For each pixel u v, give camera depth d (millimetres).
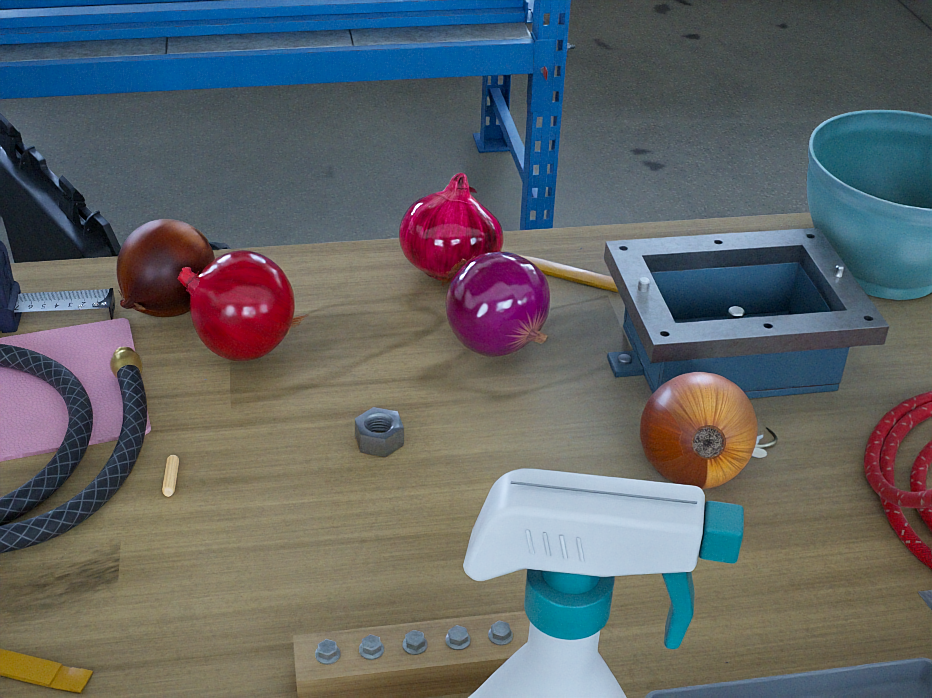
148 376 925
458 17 2289
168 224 949
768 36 3447
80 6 2326
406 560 787
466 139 2923
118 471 822
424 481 844
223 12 2236
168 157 2820
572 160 2857
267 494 830
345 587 768
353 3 2266
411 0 2283
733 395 808
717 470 800
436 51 2226
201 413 893
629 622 751
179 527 804
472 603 760
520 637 707
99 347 945
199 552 787
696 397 802
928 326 1001
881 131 1068
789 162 2878
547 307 928
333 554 789
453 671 695
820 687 705
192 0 2355
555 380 934
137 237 942
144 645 728
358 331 975
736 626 751
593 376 939
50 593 757
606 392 924
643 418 830
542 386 928
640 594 769
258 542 795
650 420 818
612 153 2888
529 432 886
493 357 954
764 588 776
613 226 1108
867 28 3513
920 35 3486
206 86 2196
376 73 2233
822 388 927
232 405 901
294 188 2725
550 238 1090
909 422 890
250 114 2995
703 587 775
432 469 853
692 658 731
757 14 3569
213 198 2683
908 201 1085
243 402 904
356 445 871
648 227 1108
